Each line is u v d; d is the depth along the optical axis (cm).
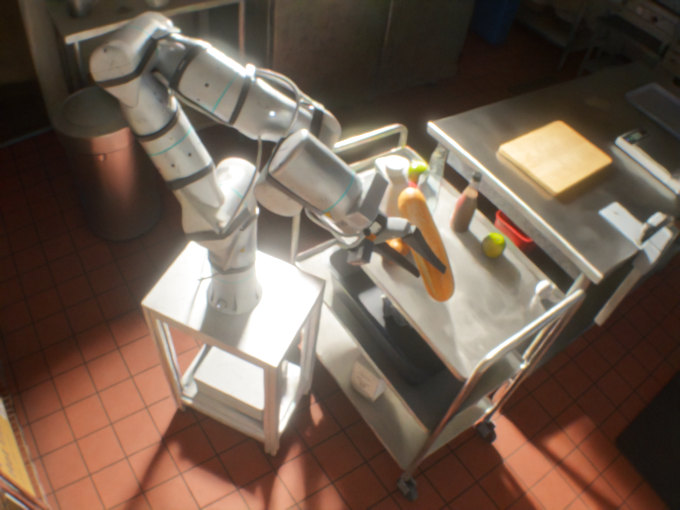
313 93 287.2
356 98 309.3
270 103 97.7
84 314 219.7
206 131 307.8
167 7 218.7
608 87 211.6
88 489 172.5
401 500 182.6
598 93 206.3
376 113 335.0
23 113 308.7
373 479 187.1
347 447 194.4
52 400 192.5
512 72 395.0
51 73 270.7
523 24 417.7
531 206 153.1
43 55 260.4
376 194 93.3
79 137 197.6
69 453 180.0
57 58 267.4
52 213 255.5
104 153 205.3
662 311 251.3
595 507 183.6
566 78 402.2
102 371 203.6
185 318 142.0
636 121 195.8
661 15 308.8
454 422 187.1
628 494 187.2
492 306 139.2
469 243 153.4
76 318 218.0
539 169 161.8
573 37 385.2
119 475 177.6
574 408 211.9
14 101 316.8
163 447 186.8
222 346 140.7
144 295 229.5
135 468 180.2
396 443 180.3
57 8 215.6
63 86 281.5
